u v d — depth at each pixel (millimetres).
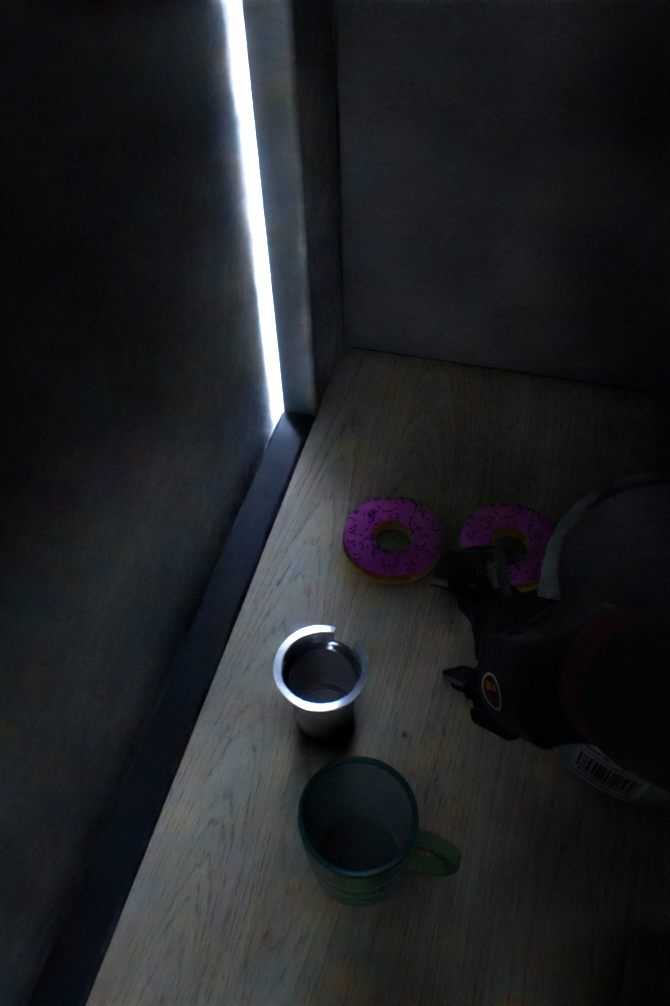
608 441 994
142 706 806
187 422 780
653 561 650
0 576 525
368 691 810
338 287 1034
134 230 610
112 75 541
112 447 641
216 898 701
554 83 796
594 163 844
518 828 724
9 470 513
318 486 973
